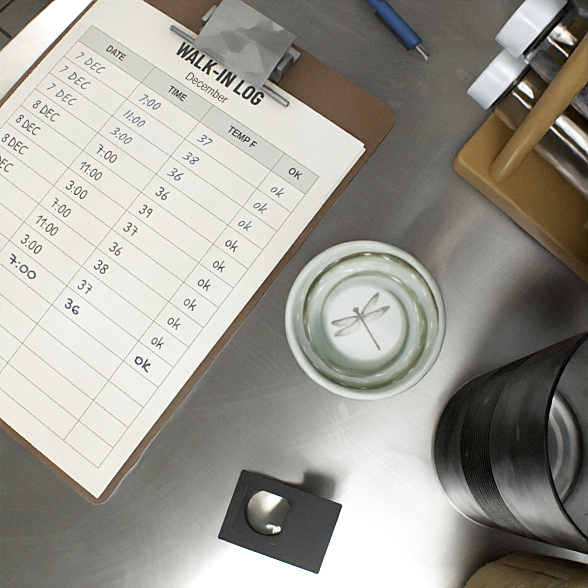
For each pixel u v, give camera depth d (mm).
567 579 325
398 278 471
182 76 503
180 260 476
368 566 445
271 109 500
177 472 453
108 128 494
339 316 468
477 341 476
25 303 467
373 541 448
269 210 485
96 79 501
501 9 529
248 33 497
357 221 490
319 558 396
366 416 464
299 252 485
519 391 315
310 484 454
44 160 488
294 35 493
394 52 518
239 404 463
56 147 490
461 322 478
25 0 1497
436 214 493
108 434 452
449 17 525
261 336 473
